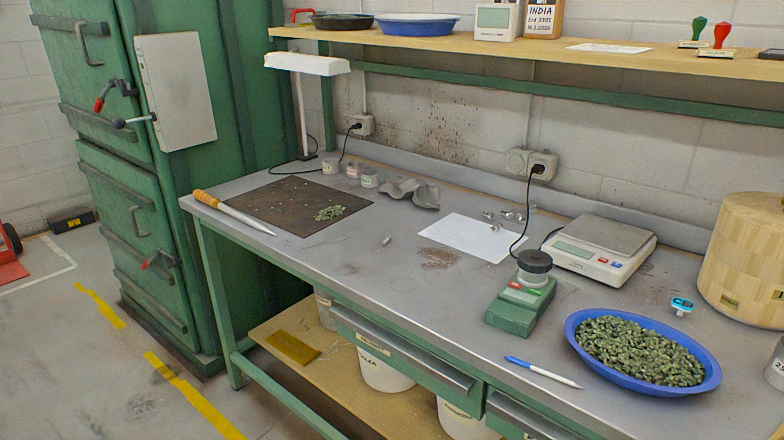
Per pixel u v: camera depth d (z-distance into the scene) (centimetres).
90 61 153.7
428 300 105.8
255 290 211.1
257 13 174.3
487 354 90.4
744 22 101.8
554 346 92.1
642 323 93.3
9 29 280.4
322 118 203.3
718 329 95.8
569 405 79.8
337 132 200.1
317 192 160.1
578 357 89.3
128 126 162.3
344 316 116.1
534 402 88.6
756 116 101.7
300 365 177.1
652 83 117.2
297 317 202.5
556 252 115.2
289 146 199.7
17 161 301.3
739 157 110.8
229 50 167.5
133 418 183.6
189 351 205.6
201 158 173.7
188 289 187.8
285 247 127.9
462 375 98.3
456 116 158.3
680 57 89.9
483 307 103.3
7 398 193.4
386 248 126.6
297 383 198.3
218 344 200.7
